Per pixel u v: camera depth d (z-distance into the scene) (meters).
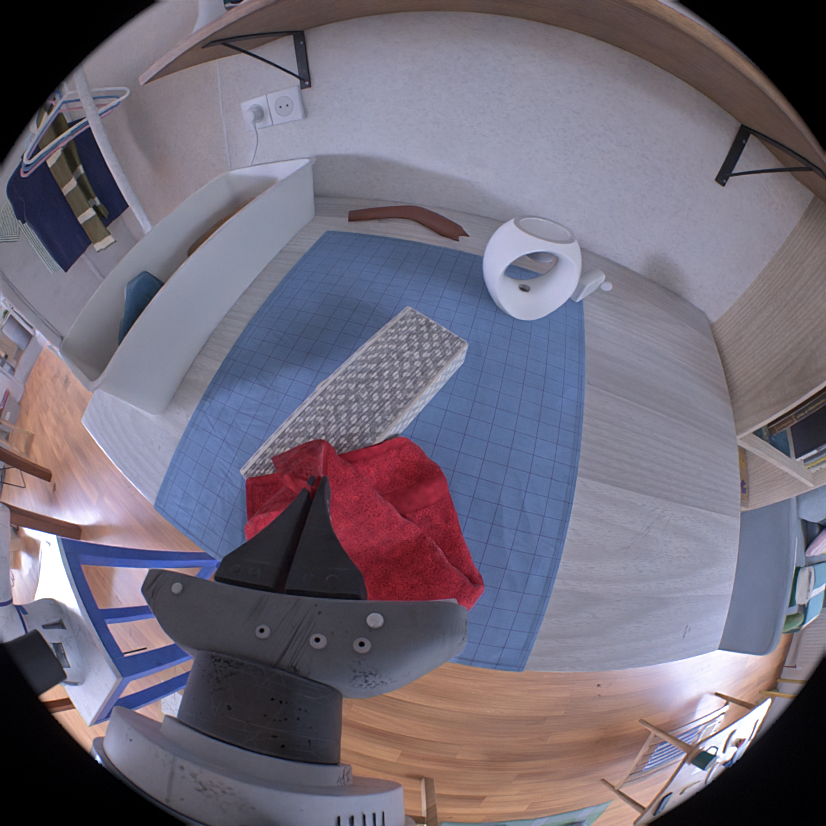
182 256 0.435
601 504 0.271
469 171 0.423
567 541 0.256
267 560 0.105
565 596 0.230
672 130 0.180
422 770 0.498
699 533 0.241
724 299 0.370
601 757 0.408
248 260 0.380
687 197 0.264
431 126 0.356
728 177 0.172
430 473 0.268
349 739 0.578
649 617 0.204
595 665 0.187
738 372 0.344
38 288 0.361
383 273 0.412
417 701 0.686
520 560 0.249
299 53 0.216
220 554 0.241
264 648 0.062
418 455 0.280
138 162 0.411
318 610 0.079
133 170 0.436
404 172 0.460
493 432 0.306
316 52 0.221
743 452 0.648
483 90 0.268
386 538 0.239
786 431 0.337
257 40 0.148
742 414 0.320
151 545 0.874
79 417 1.133
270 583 0.094
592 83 0.186
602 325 0.381
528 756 0.502
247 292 0.406
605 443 0.301
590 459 0.293
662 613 0.203
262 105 0.319
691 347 0.377
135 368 0.238
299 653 0.063
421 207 0.501
